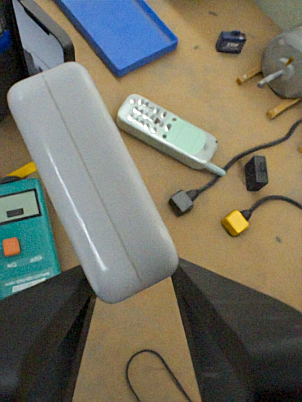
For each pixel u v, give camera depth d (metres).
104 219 0.106
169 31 0.515
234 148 0.480
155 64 0.509
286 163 0.485
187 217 0.432
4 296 0.338
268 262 0.428
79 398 0.344
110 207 0.106
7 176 0.384
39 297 0.094
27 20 0.321
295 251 0.440
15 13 0.331
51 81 0.112
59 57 0.322
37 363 0.074
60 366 0.103
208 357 0.106
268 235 0.441
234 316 0.082
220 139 0.481
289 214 0.457
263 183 0.433
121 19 0.525
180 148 0.438
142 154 0.453
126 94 0.482
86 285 0.117
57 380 0.100
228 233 0.433
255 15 0.581
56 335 0.086
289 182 0.475
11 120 0.439
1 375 0.064
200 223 0.432
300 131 0.509
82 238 0.105
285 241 0.442
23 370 0.066
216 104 0.501
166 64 0.512
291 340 0.070
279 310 0.084
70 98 0.111
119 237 0.105
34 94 0.111
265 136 0.496
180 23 0.546
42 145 0.108
